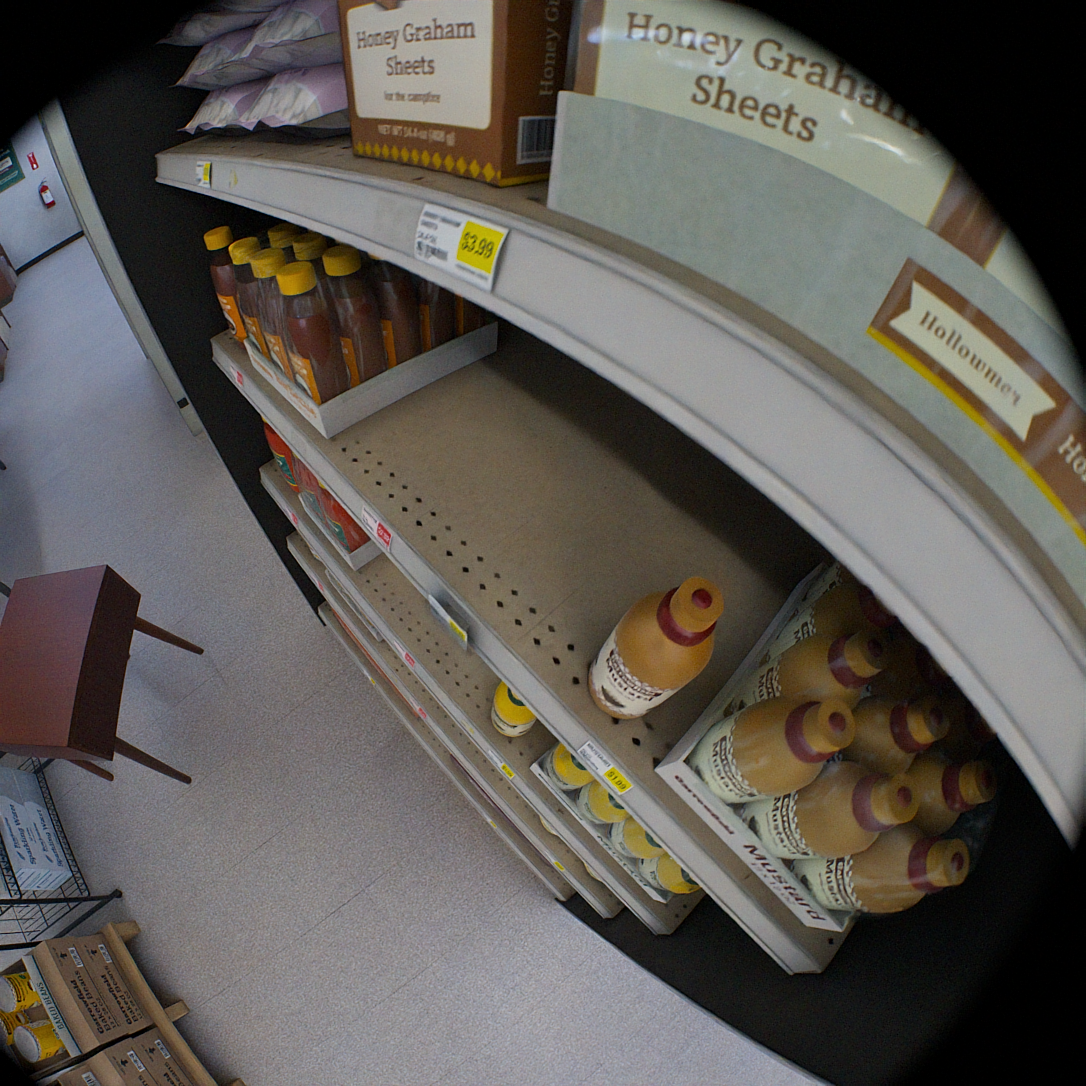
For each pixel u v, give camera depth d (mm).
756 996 316
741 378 125
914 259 74
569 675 408
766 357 116
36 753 906
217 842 1277
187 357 676
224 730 1454
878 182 69
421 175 184
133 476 2019
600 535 479
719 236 116
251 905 1191
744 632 427
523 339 652
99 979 828
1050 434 65
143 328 1553
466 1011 1067
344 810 1350
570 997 1084
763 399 123
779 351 110
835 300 101
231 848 1272
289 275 384
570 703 396
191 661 1568
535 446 539
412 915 1205
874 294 90
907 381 97
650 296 134
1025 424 71
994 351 69
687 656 280
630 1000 1070
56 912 985
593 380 606
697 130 94
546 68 127
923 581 105
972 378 79
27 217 3869
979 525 85
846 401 102
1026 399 67
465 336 574
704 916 534
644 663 291
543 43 115
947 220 61
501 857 1292
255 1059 947
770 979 322
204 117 328
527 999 1084
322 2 157
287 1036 998
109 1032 703
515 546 471
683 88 88
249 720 1475
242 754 1419
